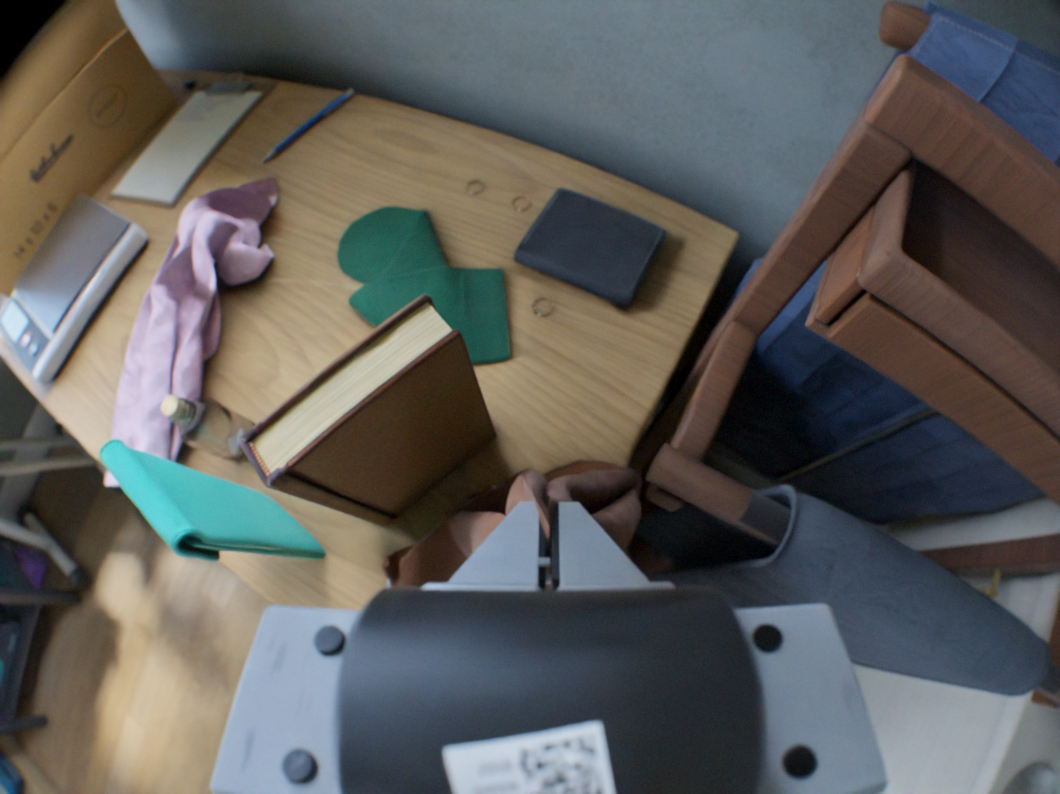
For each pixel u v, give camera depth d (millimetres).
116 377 380
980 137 129
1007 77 138
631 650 67
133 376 373
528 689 62
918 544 658
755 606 392
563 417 393
